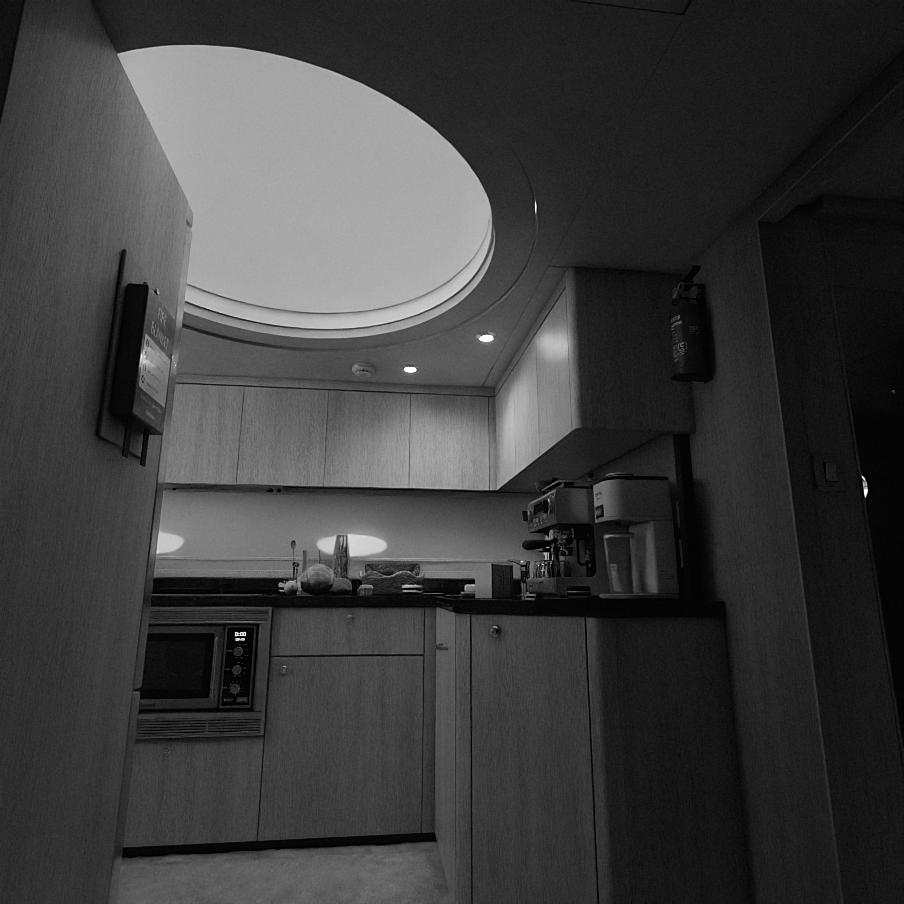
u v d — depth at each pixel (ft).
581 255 5.934
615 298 6.113
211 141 4.970
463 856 5.381
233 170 5.315
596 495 5.855
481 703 5.574
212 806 7.006
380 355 8.514
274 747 7.225
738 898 4.833
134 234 4.035
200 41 3.663
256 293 7.543
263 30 3.589
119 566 3.960
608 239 5.660
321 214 5.938
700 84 3.916
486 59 3.735
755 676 4.870
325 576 8.138
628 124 4.255
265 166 5.263
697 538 5.800
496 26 3.515
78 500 3.389
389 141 4.963
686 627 5.271
